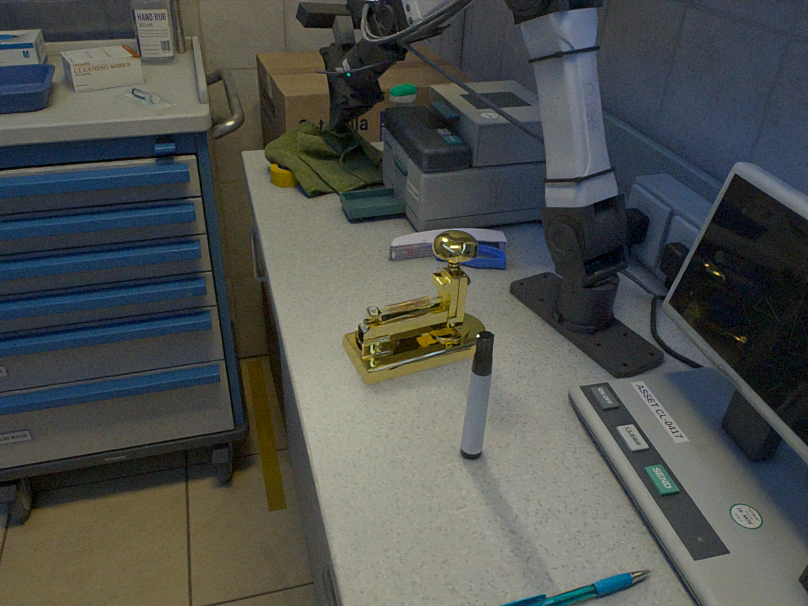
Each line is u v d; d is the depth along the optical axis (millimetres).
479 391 561
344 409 655
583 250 707
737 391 590
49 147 1149
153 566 1498
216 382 1464
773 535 519
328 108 1337
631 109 1100
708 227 582
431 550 524
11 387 1362
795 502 548
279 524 1608
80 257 1233
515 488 580
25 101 1136
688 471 573
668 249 804
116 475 1712
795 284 493
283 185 1078
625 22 1084
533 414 658
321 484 576
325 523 543
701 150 953
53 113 1151
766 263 520
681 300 607
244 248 1924
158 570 1491
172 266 1320
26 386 1371
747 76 852
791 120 795
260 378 2050
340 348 735
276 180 1076
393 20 840
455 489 576
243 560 1521
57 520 1589
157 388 1427
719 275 566
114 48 1321
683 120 981
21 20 1462
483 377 552
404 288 841
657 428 616
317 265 880
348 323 774
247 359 2125
